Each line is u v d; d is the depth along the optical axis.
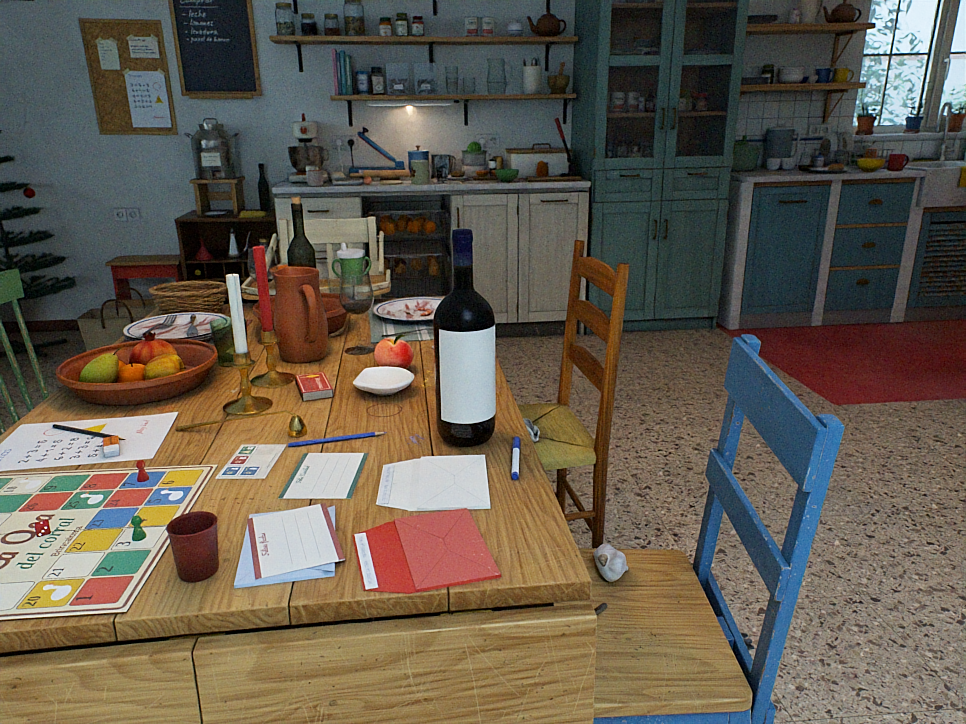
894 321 4.630
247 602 0.849
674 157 4.169
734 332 4.472
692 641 1.224
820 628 1.939
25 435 1.297
